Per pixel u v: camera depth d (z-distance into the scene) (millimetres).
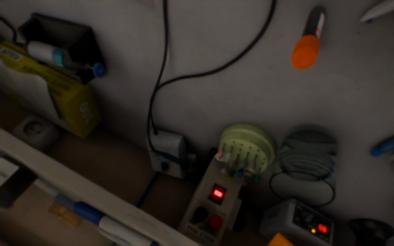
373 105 226
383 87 210
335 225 420
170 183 539
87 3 295
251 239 508
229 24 231
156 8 255
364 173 296
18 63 435
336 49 204
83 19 320
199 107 347
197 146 433
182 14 246
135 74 358
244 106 304
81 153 536
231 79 281
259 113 301
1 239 422
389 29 177
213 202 369
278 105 278
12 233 431
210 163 414
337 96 236
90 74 352
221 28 238
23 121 502
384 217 342
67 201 347
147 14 266
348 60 206
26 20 382
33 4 344
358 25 184
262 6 205
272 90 266
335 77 223
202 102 336
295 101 263
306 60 151
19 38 435
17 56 444
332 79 225
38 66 438
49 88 413
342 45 200
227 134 344
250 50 242
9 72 383
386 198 312
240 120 328
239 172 336
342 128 261
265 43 229
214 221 339
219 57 265
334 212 391
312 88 242
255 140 314
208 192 376
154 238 262
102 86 428
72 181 275
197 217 337
